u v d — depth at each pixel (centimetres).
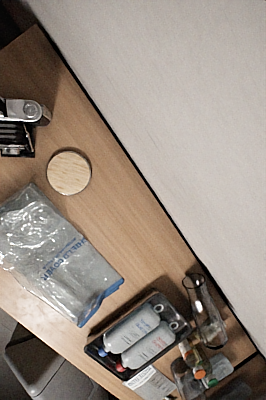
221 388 72.2
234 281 34.2
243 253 21.0
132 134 30.9
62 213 47.6
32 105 33.0
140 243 53.3
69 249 50.3
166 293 59.3
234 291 40.6
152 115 18.7
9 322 153.2
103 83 26.4
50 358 75.9
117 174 47.4
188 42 9.0
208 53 8.4
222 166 13.5
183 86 11.5
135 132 28.5
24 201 45.4
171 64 11.1
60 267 51.2
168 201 41.5
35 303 52.7
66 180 45.0
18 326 96.8
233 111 9.4
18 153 38.7
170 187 31.5
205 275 60.0
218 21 7.1
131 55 14.6
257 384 67.0
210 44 8.0
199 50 8.7
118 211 49.9
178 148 18.3
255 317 38.3
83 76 35.0
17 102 32.8
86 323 57.2
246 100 8.3
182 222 42.9
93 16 15.8
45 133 42.4
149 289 57.8
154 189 47.9
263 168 10.1
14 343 87.0
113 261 53.4
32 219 46.8
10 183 43.8
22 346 84.8
